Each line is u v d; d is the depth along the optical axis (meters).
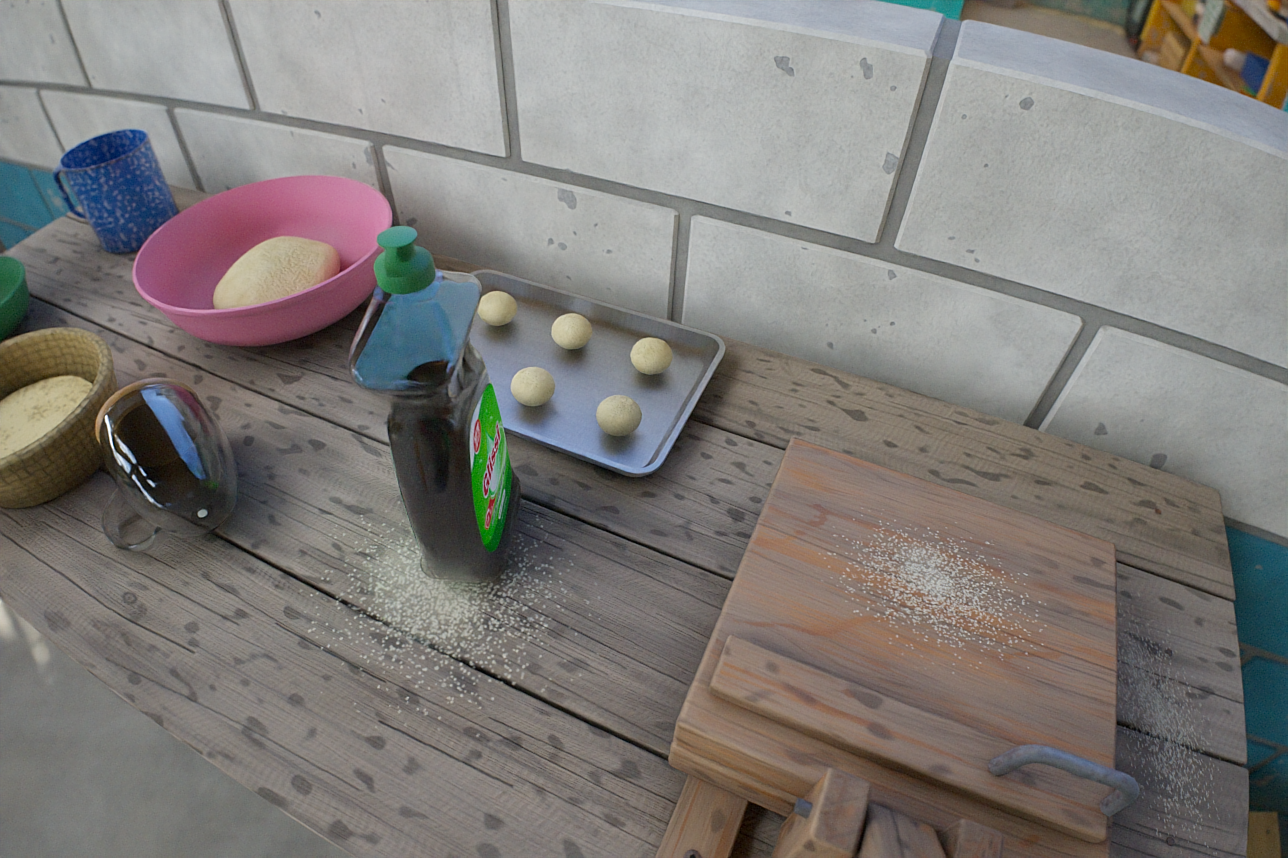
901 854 0.266
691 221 0.693
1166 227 0.498
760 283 0.704
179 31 0.794
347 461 0.598
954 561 0.436
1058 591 0.420
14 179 1.258
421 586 0.513
